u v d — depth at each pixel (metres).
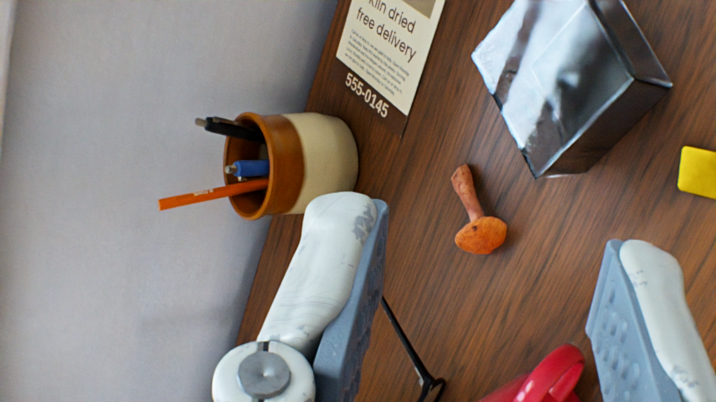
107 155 0.502
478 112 0.463
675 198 0.359
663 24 0.359
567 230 0.415
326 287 0.081
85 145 0.482
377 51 0.532
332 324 0.077
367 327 0.093
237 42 0.541
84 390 0.610
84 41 0.439
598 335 0.096
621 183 0.386
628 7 0.375
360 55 0.546
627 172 0.382
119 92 0.482
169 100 0.521
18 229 0.470
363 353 0.087
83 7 0.425
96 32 0.442
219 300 0.692
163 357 0.673
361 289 0.083
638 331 0.079
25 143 0.441
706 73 0.340
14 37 0.396
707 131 0.342
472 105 0.467
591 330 0.101
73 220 0.507
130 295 0.595
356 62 0.550
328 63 0.577
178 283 0.635
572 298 0.414
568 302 0.416
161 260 0.603
